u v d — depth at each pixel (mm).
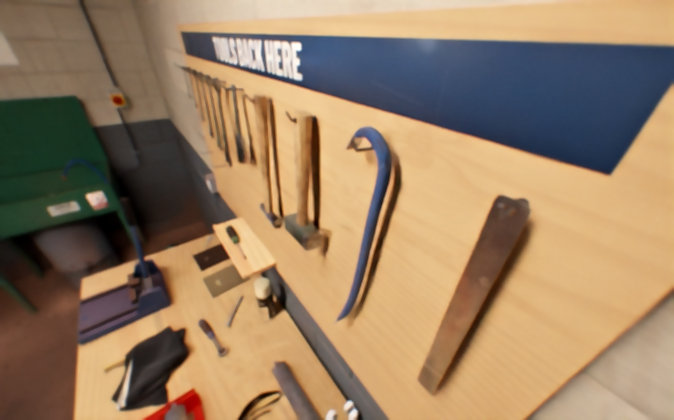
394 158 326
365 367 602
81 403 826
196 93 1078
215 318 1088
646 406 227
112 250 2329
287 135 541
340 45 337
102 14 1898
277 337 1028
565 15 169
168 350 943
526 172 216
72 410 1526
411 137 296
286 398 856
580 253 204
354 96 346
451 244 299
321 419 812
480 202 256
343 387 874
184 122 1769
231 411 821
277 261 912
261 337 1026
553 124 191
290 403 817
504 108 213
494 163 234
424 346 400
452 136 257
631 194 172
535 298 243
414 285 373
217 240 1499
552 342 243
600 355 242
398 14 261
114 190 1994
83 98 2035
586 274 205
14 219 1703
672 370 206
